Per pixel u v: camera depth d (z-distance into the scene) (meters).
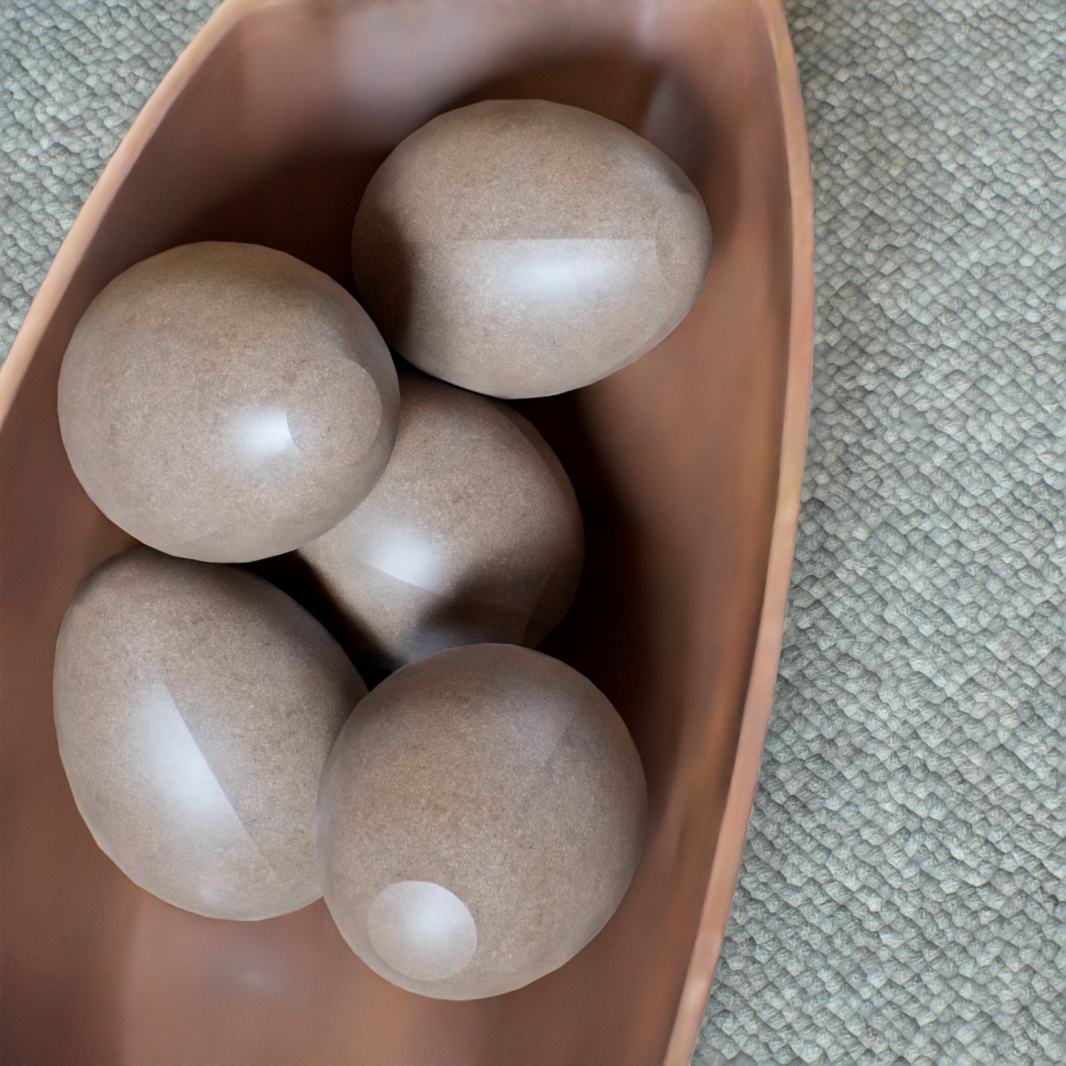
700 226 0.500
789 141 0.516
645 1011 0.465
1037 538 0.580
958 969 0.536
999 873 0.545
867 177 0.622
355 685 0.500
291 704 0.482
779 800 0.551
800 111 0.520
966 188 0.621
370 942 0.442
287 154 0.544
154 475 0.462
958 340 0.602
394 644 0.513
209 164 0.532
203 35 0.524
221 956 0.521
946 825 0.550
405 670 0.471
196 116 0.525
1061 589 0.575
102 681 0.478
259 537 0.469
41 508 0.507
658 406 0.542
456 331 0.505
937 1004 0.532
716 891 0.455
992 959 0.537
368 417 0.457
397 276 0.508
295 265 0.475
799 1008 0.531
